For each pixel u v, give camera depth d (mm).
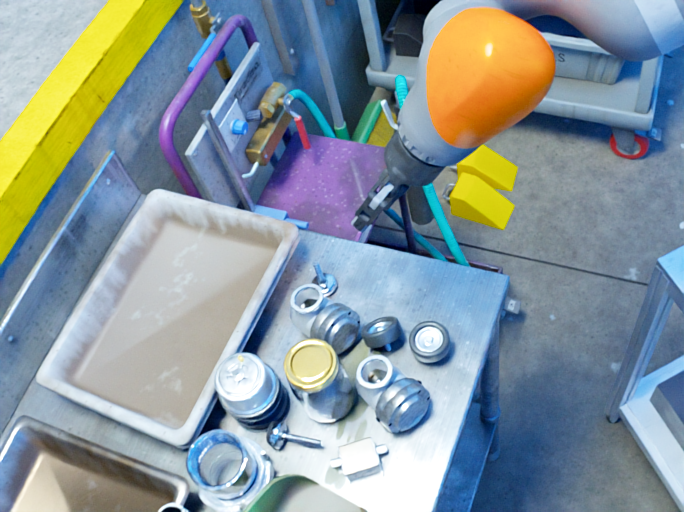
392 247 2061
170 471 1074
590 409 1890
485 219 2241
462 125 777
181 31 1509
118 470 1050
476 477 1567
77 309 1177
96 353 1190
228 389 1001
